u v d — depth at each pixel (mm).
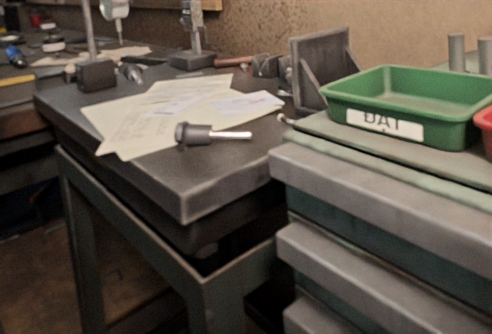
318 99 580
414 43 811
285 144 413
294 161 377
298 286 443
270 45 1131
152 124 616
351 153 373
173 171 467
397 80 499
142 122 628
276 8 1093
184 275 484
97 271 927
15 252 1446
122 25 1863
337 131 412
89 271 916
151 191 467
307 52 608
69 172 810
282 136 427
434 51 783
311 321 403
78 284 877
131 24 1790
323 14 975
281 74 808
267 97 704
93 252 921
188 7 944
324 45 631
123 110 695
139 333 1110
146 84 857
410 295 321
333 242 389
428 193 308
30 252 1440
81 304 881
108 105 730
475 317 295
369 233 358
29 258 1409
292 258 395
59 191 1906
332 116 430
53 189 1929
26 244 1486
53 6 2636
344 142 391
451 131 339
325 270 363
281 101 677
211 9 1253
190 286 476
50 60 1368
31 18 2632
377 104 379
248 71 898
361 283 337
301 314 412
